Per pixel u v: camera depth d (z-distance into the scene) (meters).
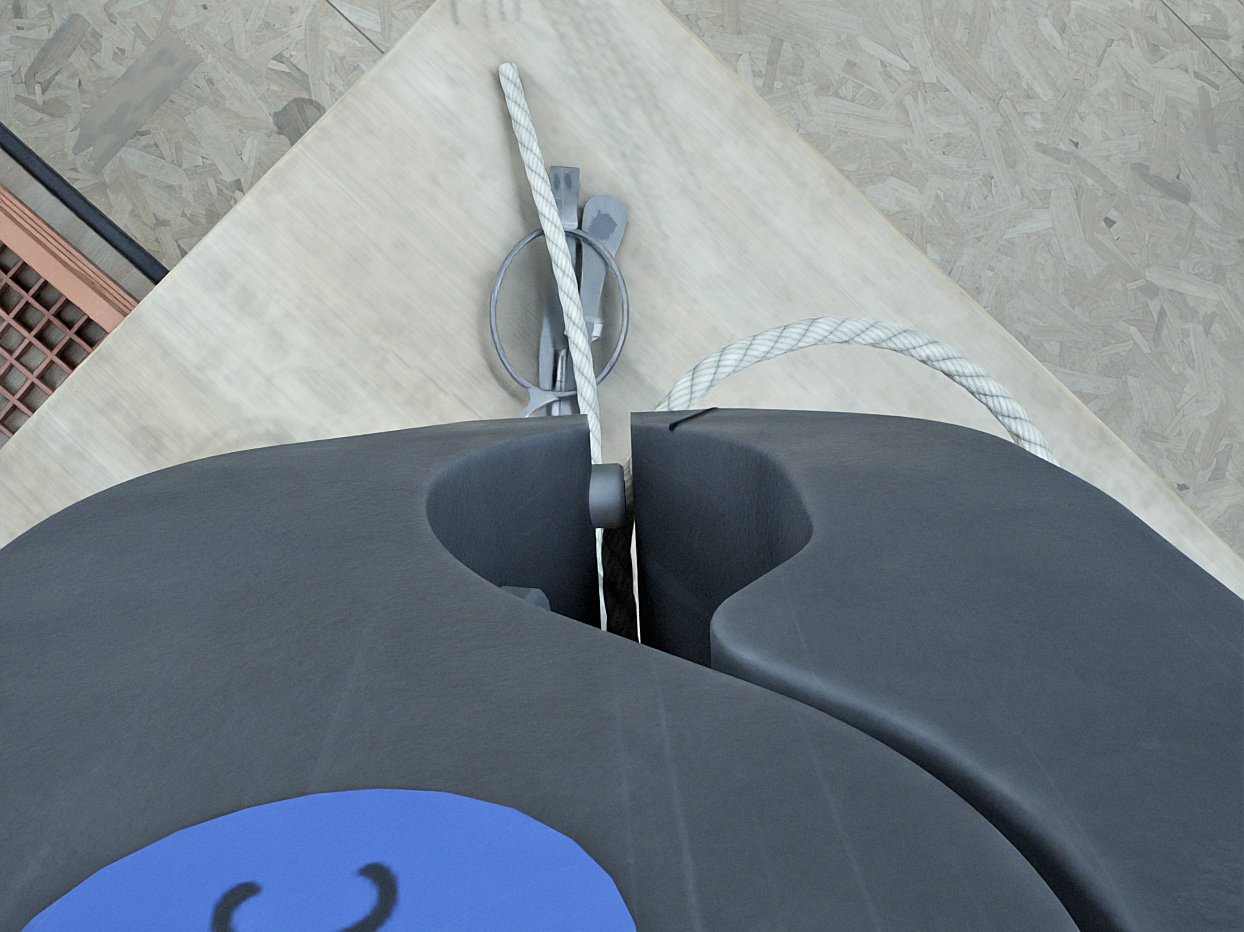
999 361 0.224
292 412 0.213
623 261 0.219
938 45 1.144
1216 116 1.167
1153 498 0.226
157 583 0.058
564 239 0.209
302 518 0.066
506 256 0.212
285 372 0.213
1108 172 1.154
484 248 0.217
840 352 0.222
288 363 0.213
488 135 0.218
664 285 0.219
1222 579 0.226
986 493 0.065
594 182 0.219
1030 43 1.152
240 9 1.088
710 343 0.220
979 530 0.059
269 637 0.051
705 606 0.094
